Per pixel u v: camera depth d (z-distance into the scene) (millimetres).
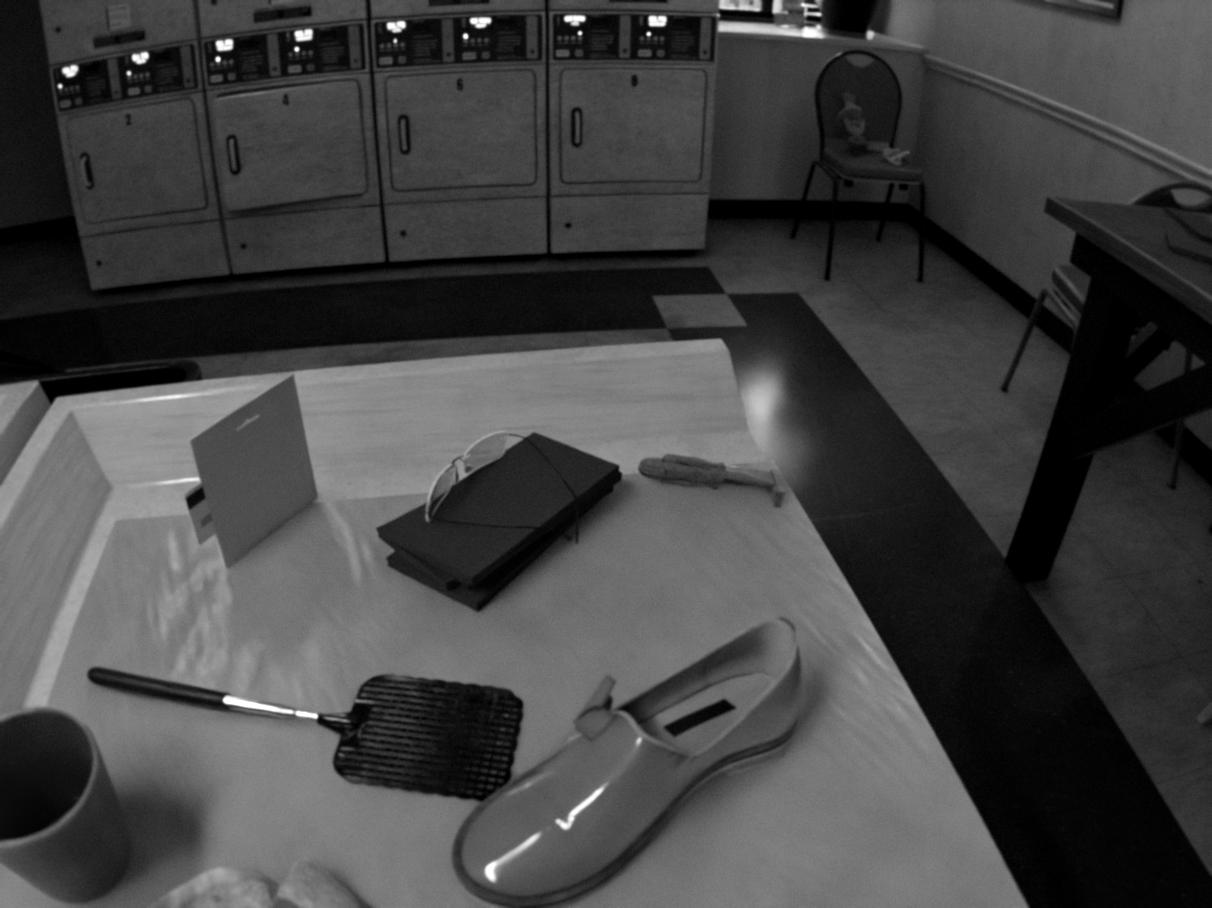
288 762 556
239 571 723
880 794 541
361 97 3154
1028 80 3068
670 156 3462
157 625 660
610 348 914
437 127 3272
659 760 487
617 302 3316
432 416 873
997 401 2724
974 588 1950
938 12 3673
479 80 3190
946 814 523
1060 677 1696
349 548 754
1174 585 1932
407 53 3098
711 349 917
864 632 673
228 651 642
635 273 3578
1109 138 2619
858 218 4330
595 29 3142
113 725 568
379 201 3416
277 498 764
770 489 829
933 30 3755
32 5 3561
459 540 702
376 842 508
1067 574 1984
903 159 3521
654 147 3433
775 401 2687
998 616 1867
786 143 4068
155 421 825
